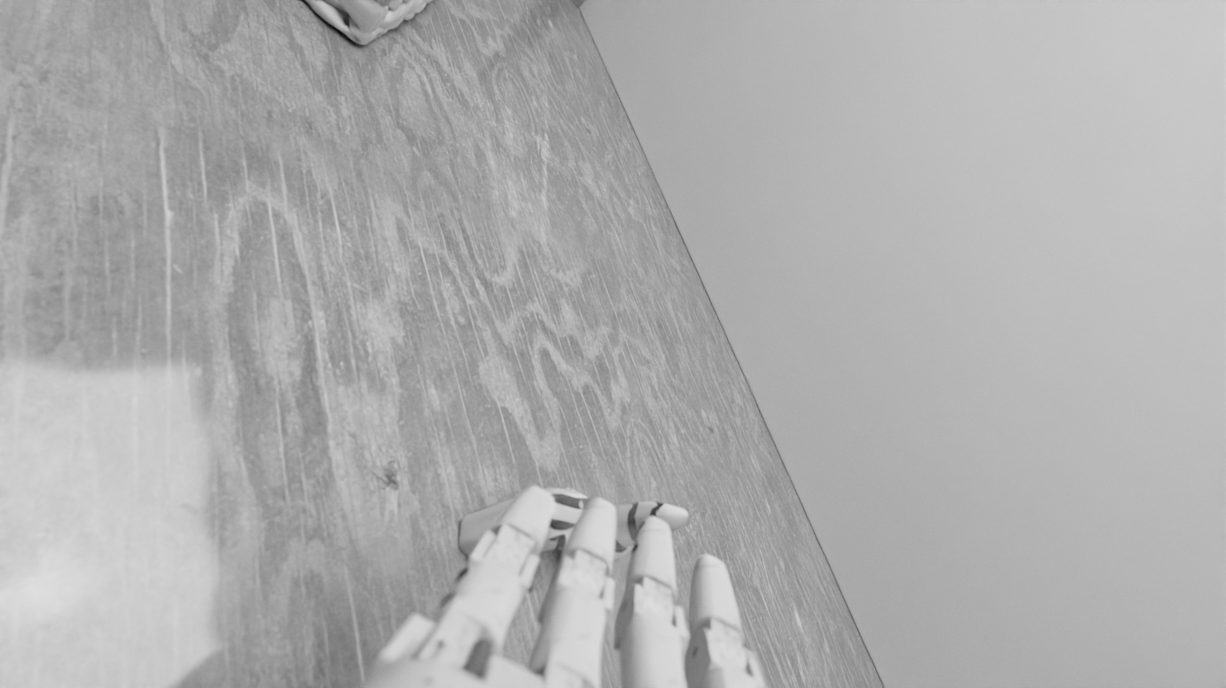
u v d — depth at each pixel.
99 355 0.154
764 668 0.351
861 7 0.543
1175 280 0.390
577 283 0.398
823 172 0.558
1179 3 0.397
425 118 0.343
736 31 0.633
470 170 0.356
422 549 0.204
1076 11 0.435
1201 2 0.390
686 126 0.671
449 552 0.212
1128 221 0.408
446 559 0.209
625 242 0.511
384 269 0.255
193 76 0.222
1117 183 0.413
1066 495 0.421
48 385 0.143
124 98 0.195
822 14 0.569
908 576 0.487
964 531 0.462
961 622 0.459
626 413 0.366
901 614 0.489
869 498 0.511
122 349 0.159
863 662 0.485
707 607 0.131
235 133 0.225
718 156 0.639
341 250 0.240
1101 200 0.418
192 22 0.235
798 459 0.557
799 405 0.559
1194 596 0.375
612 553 0.133
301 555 0.171
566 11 0.742
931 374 0.485
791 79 0.586
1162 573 0.385
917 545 0.484
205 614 0.146
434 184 0.318
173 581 0.144
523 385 0.295
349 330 0.224
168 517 0.149
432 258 0.285
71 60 0.187
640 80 0.723
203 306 0.183
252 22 0.263
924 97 0.502
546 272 0.371
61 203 0.164
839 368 0.536
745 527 0.426
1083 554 0.413
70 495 0.136
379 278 0.250
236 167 0.218
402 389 0.231
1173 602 0.381
